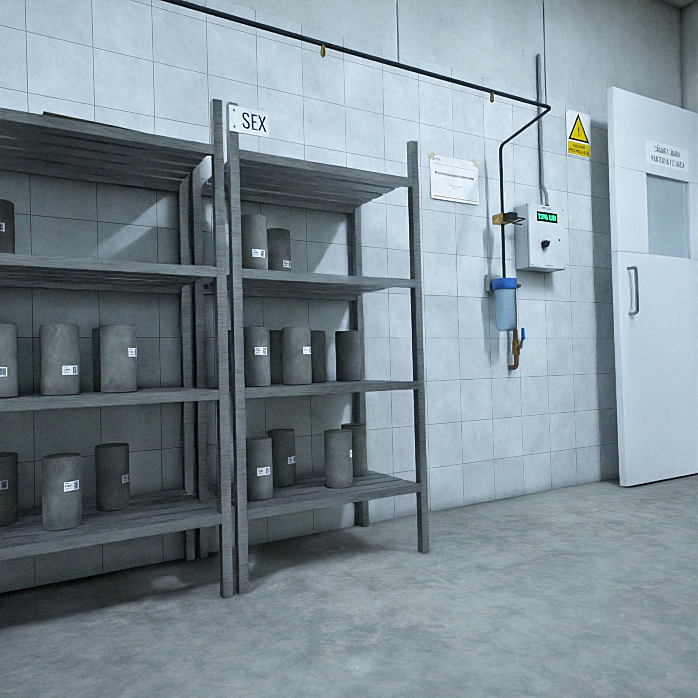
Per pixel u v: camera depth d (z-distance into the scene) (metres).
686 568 1.925
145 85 2.135
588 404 3.278
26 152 1.790
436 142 2.797
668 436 3.293
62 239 1.983
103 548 2.016
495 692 1.230
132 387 1.744
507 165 3.025
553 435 3.132
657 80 3.687
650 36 3.663
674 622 1.538
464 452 2.824
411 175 2.161
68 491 1.643
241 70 2.319
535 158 3.129
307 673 1.322
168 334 2.146
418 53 2.762
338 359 2.335
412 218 2.158
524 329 2.908
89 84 2.041
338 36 2.546
